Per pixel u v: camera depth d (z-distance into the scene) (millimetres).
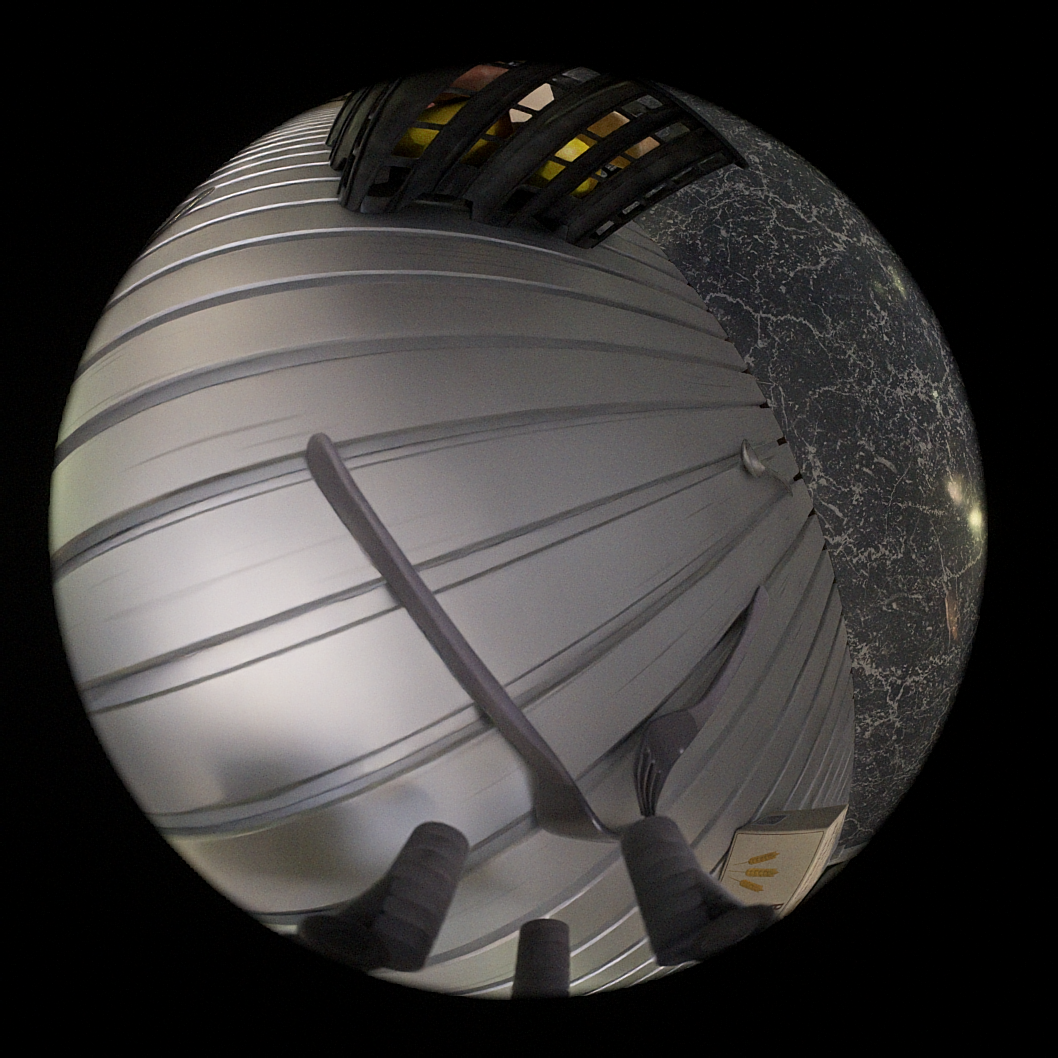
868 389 274
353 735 94
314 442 104
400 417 134
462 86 89
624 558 168
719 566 209
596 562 159
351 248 146
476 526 136
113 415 73
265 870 58
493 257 198
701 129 109
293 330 120
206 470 92
